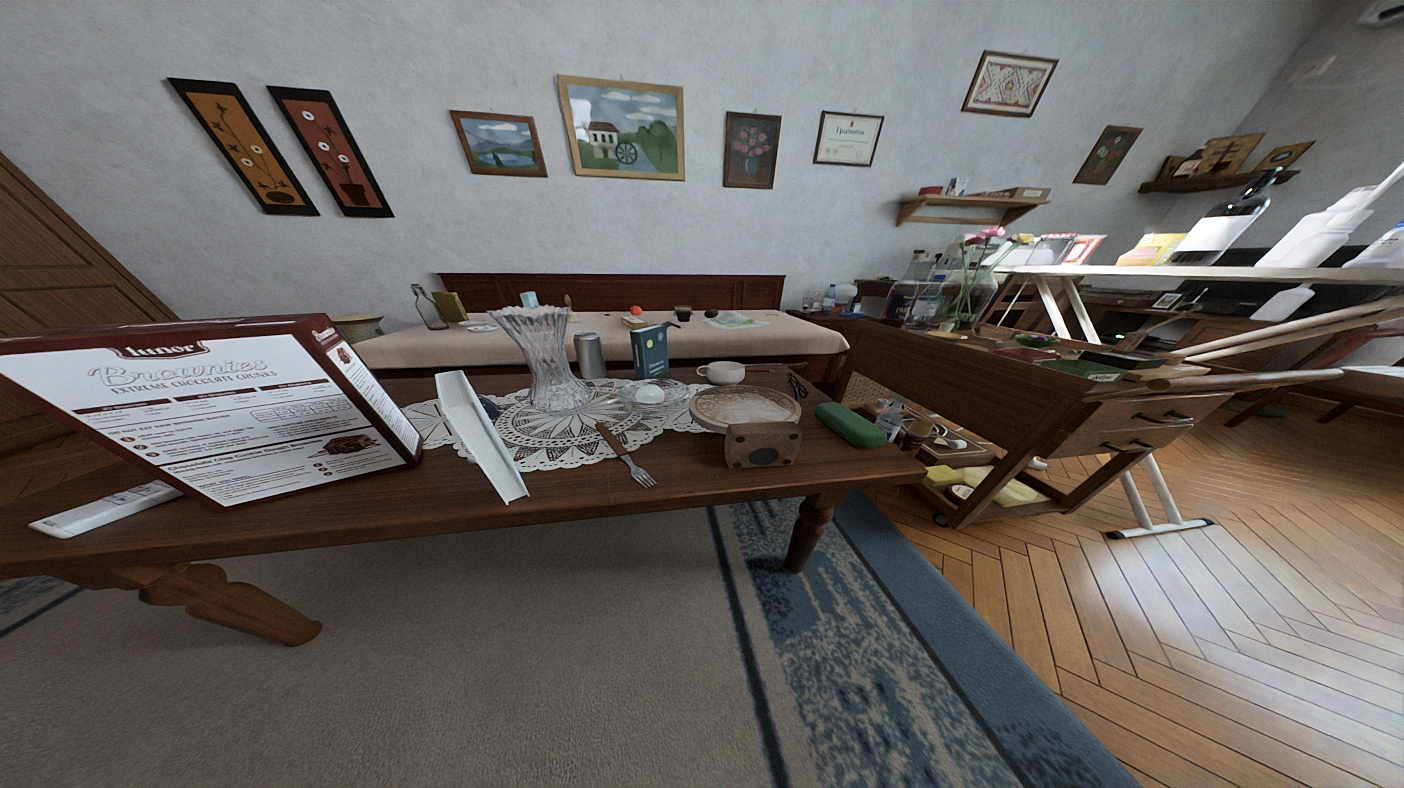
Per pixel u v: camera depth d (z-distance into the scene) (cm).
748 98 141.4
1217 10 147.5
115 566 34.5
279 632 54.9
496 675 54.8
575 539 81.9
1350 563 78.3
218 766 44.7
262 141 125.5
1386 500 100.0
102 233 136.3
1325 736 49.2
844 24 131.8
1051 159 176.3
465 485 43.9
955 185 165.2
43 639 59.2
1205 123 177.1
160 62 111.8
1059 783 44.1
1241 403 162.4
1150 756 47.0
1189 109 171.5
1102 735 49.0
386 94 124.4
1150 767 45.9
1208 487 105.0
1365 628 64.1
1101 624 64.3
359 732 48.0
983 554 79.7
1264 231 175.8
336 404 38.8
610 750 46.6
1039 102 159.1
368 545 79.4
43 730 47.9
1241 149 177.3
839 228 181.7
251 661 56.3
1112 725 50.1
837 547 80.4
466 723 49.1
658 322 151.8
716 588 69.9
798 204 170.8
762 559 76.9
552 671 55.4
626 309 187.2
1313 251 60.3
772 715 50.4
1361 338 114.7
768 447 45.8
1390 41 142.7
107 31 106.4
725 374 77.2
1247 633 63.0
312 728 48.4
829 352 137.1
